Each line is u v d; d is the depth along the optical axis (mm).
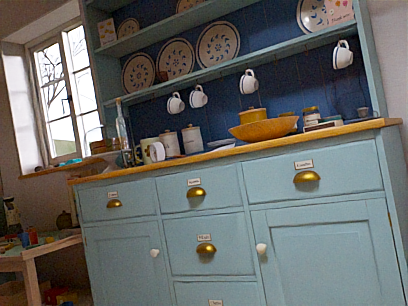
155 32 2126
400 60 1661
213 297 1673
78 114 3022
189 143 2061
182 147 2254
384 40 1687
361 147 1323
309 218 1433
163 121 2310
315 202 1418
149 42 2270
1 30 3079
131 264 1906
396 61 1669
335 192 1378
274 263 1518
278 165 1480
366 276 1346
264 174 1511
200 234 1684
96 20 2343
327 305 1424
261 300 1557
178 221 1739
